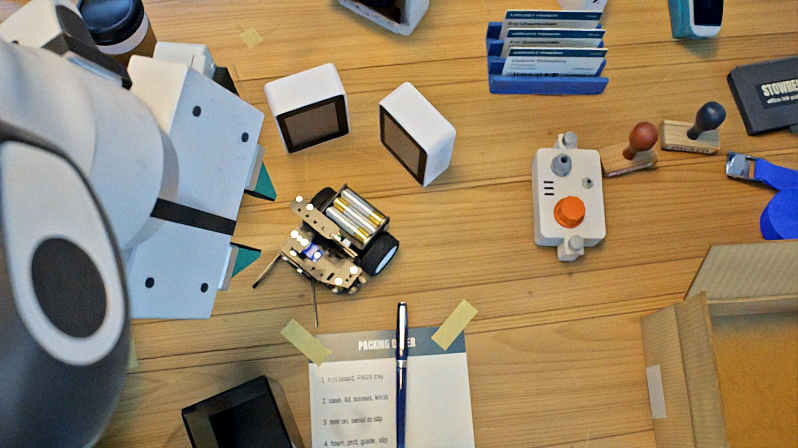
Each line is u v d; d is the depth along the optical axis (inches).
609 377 24.79
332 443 23.87
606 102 27.96
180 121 13.49
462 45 28.51
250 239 25.90
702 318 19.39
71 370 7.17
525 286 25.67
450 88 27.92
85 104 10.09
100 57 11.48
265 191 18.20
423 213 26.37
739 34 29.13
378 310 25.27
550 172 25.50
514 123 27.56
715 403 18.72
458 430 24.11
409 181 26.73
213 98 14.38
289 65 28.03
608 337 25.21
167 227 13.91
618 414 24.42
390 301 25.38
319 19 28.69
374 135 27.24
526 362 24.87
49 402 6.96
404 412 23.84
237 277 25.47
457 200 26.56
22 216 7.19
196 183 14.53
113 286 8.28
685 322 21.03
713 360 18.77
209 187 15.04
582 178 25.47
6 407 6.57
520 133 27.44
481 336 25.10
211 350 24.70
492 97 27.86
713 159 27.38
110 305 8.11
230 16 28.64
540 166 25.56
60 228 7.72
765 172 26.53
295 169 26.74
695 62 28.64
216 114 14.63
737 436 24.15
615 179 27.00
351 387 24.43
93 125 10.15
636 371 24.87
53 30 11.43
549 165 25.58
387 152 27.05
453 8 29.02
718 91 28.28
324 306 25.26
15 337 6.59
